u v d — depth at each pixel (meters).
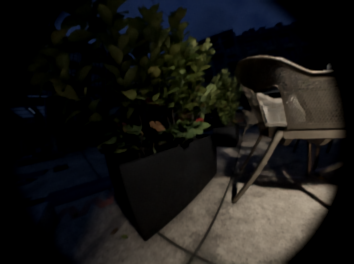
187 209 0.477
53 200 0.413
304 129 0.242
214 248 0.244
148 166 0.332
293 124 0.266
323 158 0.511
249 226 0.293
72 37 0.187
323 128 0.188
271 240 0.198
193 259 0.216
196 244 0.273
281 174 0.569
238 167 0.872
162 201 0.372
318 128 0.201
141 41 0.354
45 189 0.541
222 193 0.562
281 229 0.218
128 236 0.313
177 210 0.441
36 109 2.714
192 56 0.534
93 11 0.176
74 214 0.377
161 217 0.364
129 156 0.504
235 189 0.571
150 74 0.362
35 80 0.163
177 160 0.443
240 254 0.195
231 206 0.438
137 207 0.289
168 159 0.403
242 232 0.277
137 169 0.301
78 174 0.953
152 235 0.321
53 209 0.313
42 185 0.589
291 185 0.422
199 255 0.227
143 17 0.296
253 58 0.288
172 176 0.418
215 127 1.947
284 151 0.972
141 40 0.350
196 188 0.574
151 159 0.342
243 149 1.405
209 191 0.609
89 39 0.269
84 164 1.347
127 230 0.345
